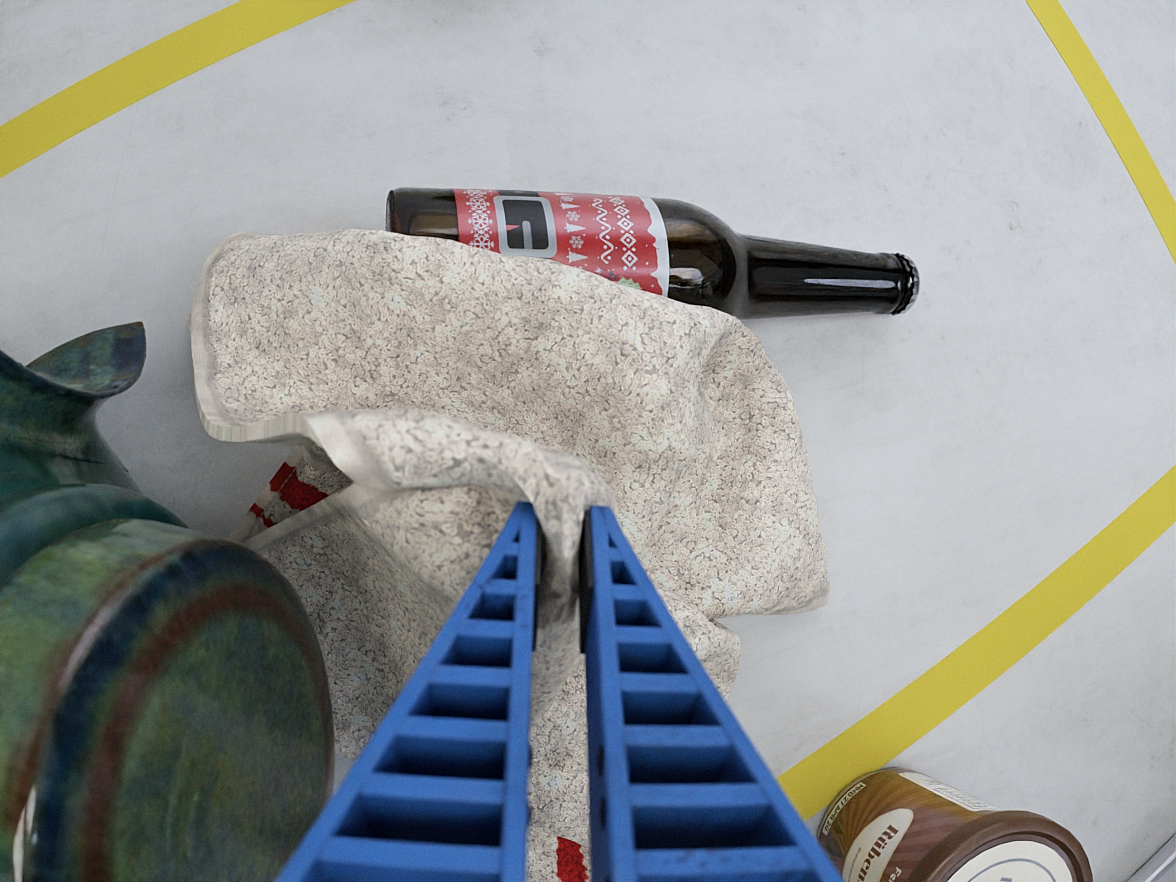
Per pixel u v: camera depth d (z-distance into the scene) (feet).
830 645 1.097
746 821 0.329
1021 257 1.217
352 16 1.076
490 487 0.500
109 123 1.002
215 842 0.473
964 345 1.181
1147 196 1.285
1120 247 1.260
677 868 0.292
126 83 1.011
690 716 0.387
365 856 0.281
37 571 0.427
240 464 0.992
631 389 0.825
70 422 0.613
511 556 0.450
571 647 0.584
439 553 0.545
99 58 1.007
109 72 1.008
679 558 1.001
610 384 0.828
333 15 1.072
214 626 0.501
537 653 0.566
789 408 0.999
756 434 1.012
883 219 1.179
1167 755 1.181
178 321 0.996
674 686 0.376
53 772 0.347
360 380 0.851
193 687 0.469
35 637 0.386
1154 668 1.190
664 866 0.292
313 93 1.056
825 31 1.200
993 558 1.154
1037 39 1.280
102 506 0.529
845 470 1.127
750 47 1.174
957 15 1.253
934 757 1.107
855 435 1.135
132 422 0.973
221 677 0.503
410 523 0.553
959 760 1.113
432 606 0.730
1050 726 1.145
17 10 0.990
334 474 0.998
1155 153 1.303
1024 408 1.189
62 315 0.968
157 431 0.978
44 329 0.962
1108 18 1.324
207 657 0.488
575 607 0.506
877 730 1.096
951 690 1.121
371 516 0.574
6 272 0.958
